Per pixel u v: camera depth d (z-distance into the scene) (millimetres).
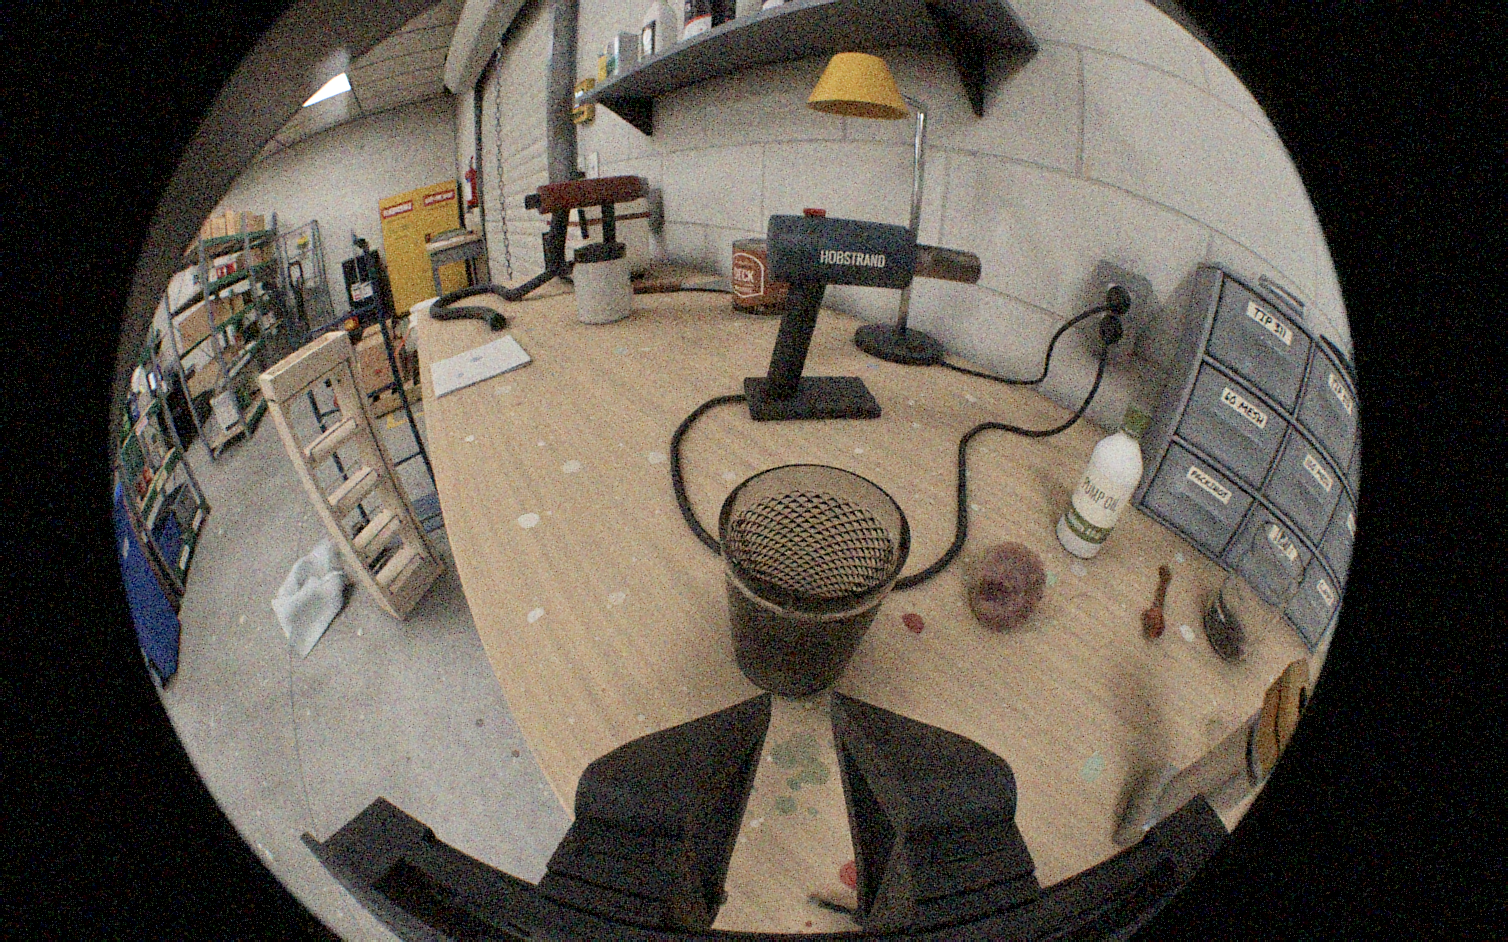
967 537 309
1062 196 394
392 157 3526
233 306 1907
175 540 813
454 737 839
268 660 792
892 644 237
